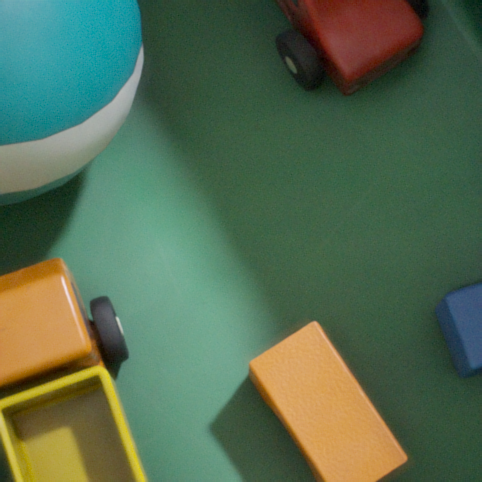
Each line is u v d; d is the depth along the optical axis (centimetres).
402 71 56.0
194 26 56.3
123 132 55.4
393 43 53.1
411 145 55.3
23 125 45.6
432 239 54.5
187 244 54.4
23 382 48.9
